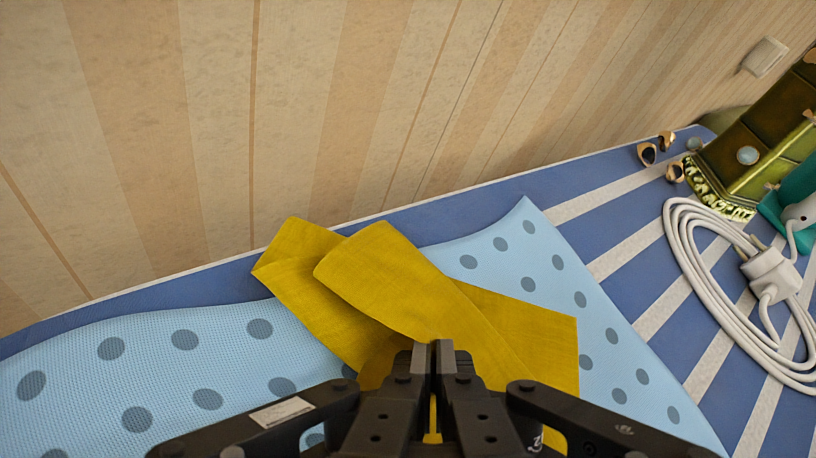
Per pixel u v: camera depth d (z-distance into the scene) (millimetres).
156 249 210
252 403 146
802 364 261
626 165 373
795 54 853
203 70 149
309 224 212
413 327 154
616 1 264
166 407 134
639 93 434
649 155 390
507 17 221
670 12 320
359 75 199
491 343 180
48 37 107
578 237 276
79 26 110
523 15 227
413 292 174
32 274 170
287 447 89
